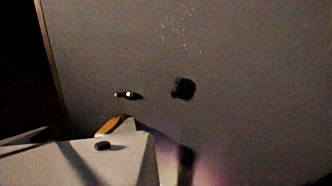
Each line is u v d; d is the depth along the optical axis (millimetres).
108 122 401
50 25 385
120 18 312
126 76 361
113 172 75
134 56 334
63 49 399
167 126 374
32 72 1262
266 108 279
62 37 385
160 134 391
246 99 286
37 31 1473
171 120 363
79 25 354
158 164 436
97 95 417
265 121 289
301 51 230
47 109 1378
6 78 1191
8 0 1606
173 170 424
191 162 391
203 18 261
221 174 372
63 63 418
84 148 99
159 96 350
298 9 212
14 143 158
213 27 261
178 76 316
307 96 249
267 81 262
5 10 1527
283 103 266
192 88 315
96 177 73
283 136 287
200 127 343
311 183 297
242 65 267
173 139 382
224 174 369
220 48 269
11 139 162
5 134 1159
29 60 1252
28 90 1181
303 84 245
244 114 298
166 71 321
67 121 515
